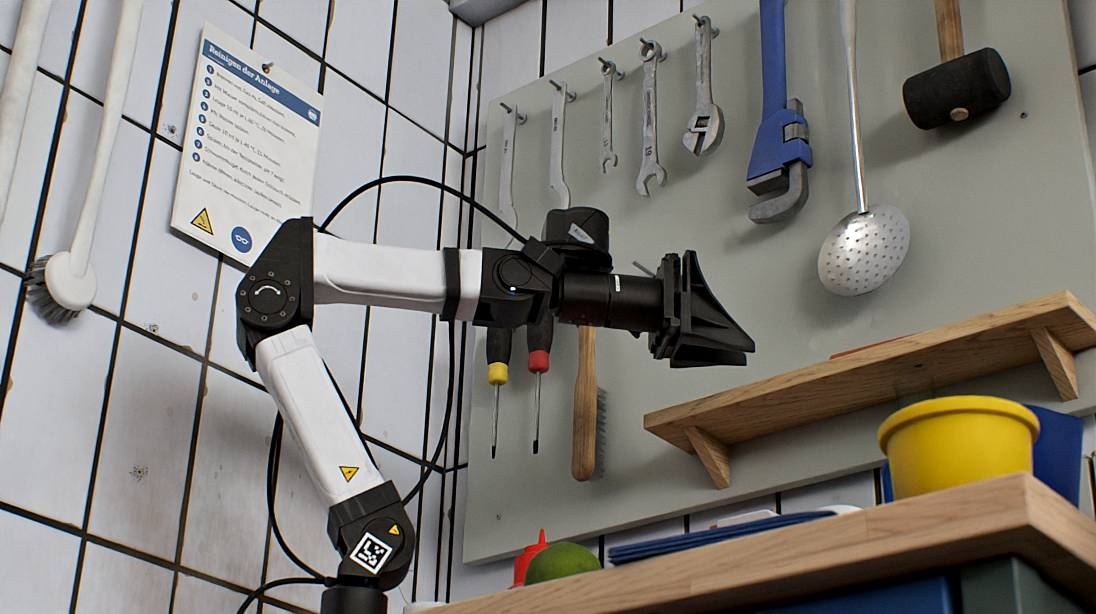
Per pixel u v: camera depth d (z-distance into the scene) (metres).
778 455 1.753
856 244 1.767
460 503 2.096
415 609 1.291
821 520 1.051
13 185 1.709
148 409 1.772
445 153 2.338
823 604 1.068
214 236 1.902
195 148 1.917
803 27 1.974
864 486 1.701
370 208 2.168
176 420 1.800
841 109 1.883
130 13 1.826
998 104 1.738
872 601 1.044
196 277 1.883
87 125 1.814
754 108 1.977
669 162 2.039
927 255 1.724
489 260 1.616
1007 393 1.597
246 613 1.803
